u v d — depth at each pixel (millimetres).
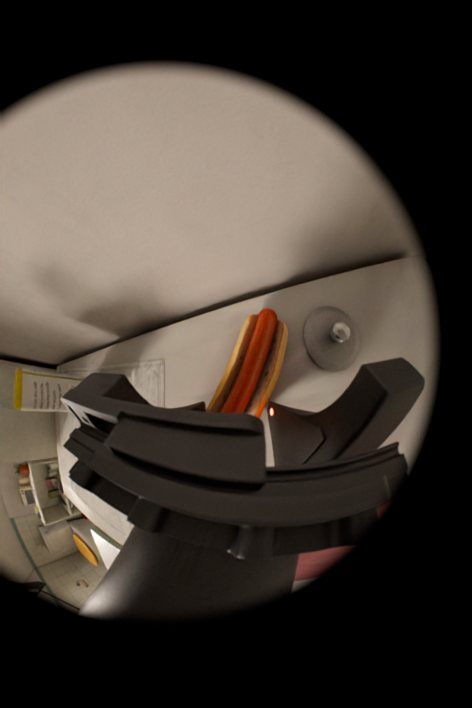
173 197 70
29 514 644
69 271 120
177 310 212
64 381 199
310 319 106
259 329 112
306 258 104
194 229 94
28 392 140
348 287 83
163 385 194
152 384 204
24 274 107
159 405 190
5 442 254
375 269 54
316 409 90
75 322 217
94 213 74
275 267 125
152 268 133
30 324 200
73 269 119
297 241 88
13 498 623
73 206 65
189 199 71
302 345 112
